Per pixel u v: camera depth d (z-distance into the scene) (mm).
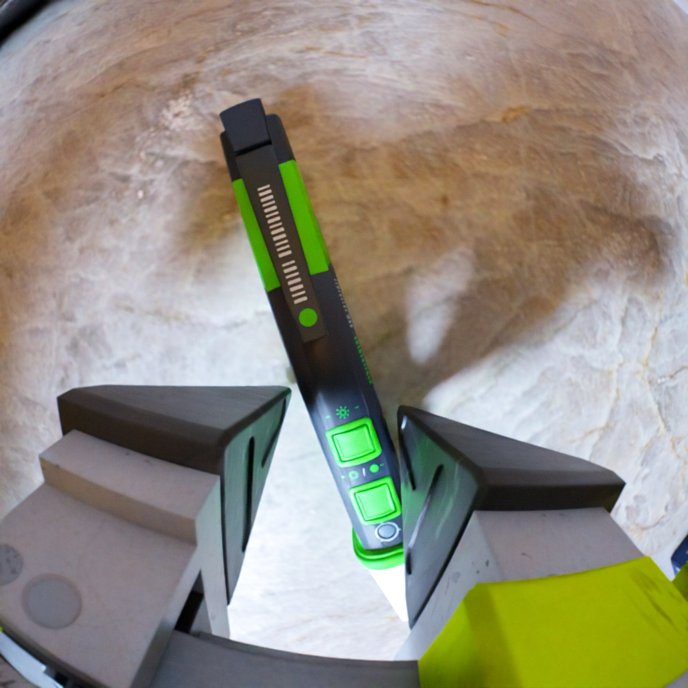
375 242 100
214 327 99
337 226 99
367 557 82
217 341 100
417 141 98
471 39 95
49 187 92
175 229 96
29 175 90
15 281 94
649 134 101
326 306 79
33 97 86
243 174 72
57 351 97
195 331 99
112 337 98
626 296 105
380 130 97
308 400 81
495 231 101
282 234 73
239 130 71
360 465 80
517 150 99
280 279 74
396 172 98
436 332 102
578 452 108
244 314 99
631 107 99
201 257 98
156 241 96
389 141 97
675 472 114
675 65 98
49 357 97
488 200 100
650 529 116
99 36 86
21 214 92
